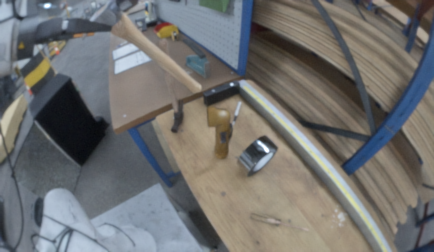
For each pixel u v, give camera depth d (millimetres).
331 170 448
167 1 1253
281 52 1633
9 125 1264
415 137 322
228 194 462
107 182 1315
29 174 582
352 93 1174
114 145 1595
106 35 4450
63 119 1014
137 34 218
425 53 154
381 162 833
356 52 525
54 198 186
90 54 3424
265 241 366
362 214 329
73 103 1092
